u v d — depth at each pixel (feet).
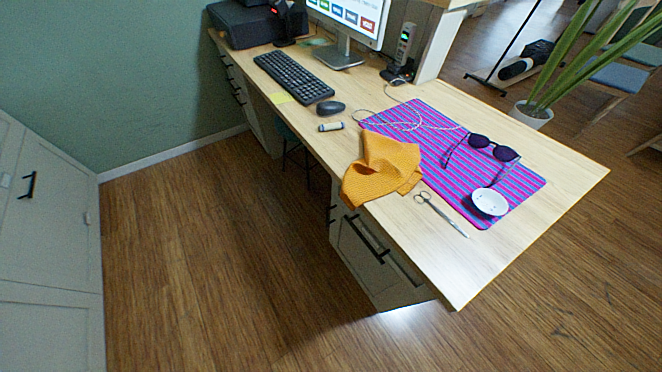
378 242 2.001
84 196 4.044
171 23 3.667
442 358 3.054
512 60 7.909
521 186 1.803
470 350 3.107
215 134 5.560
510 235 1.560
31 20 2.919
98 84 3.726
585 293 3.545
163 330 3.252
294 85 2.665
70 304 2.788
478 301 3.478
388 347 3.128
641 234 4.153
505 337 3.197
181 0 3.535
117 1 3.192
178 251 3.966
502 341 3.168
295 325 3.288
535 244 4.038
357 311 3.397
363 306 3.437
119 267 3.798
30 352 2.209
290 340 3.178
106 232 4.189
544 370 2.976
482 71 7.429
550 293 3.546
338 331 3.242
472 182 1.828
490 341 3.169
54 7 2.942
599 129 5.983
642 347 3.125
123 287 3.606
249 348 3.123
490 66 7.640
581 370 2.976
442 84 2.789
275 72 2.834
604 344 3.146
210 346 3.137
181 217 4.380
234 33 3.163
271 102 2.581
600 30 4.314
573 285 3.617
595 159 5.315
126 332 3.238
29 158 3.330
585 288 3.590
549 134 5.863
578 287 3.599
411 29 2.429
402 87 2.739
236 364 3.017
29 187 2.955
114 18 3.293
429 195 1.766
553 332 3.232
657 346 3.132
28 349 2.206
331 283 3.640
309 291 3.567
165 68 4.060
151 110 4.431
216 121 5.348
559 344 3.147
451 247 1.508
